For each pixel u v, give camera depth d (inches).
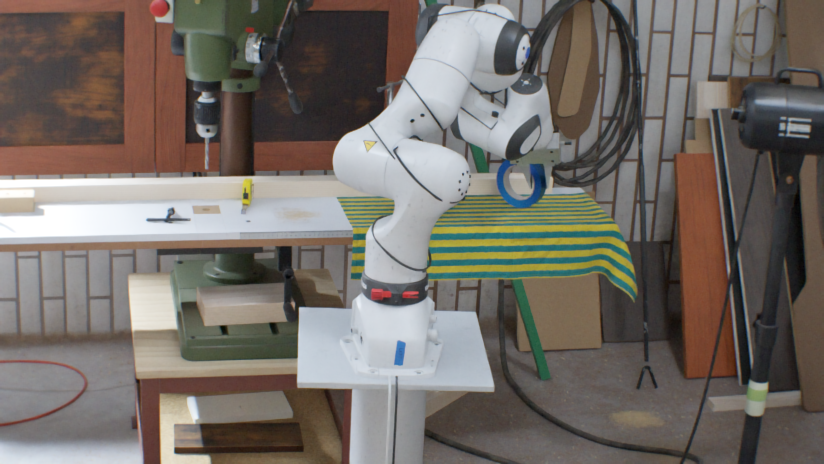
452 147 172.01
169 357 128.64
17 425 149.56
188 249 128.73
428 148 102.71
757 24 174.28
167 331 133.86
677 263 182.74
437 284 177.44
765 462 150.06
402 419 108.64
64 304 169.21
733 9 172.99
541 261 133.63
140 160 149.06
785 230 118.61
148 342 131.36
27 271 166.96
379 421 108.57
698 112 173.38
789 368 166.88
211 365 127.60
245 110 136.11
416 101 104.31
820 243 164.47
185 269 142.76
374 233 105.21
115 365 164.62
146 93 146.90
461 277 132.56
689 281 169.09
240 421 143.42
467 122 124.80
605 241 134.40
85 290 169.08
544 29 165.17
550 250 133.41
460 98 105.84
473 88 122.56
